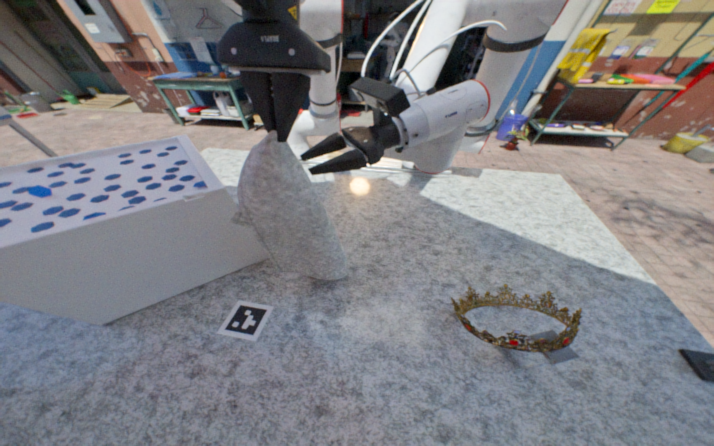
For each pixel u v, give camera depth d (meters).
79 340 0.472
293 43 0.206
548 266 0.599
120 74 3.718
